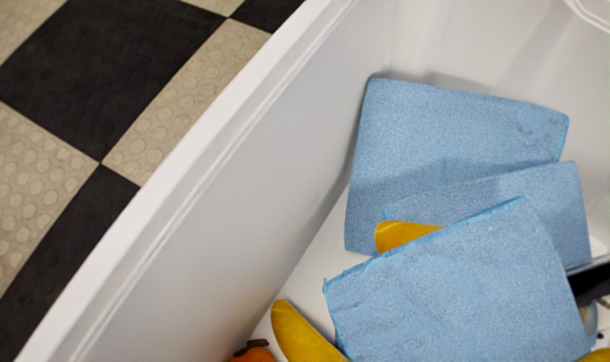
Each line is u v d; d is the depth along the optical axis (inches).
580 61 13.91
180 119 24.00
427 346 14.83
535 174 16.11
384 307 15.37
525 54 15.62
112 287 8.32
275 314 18.06
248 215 12.75
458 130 16.66
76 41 26.69
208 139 9.25
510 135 16.30
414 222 16.81
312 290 19.95
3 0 28.93
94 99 24.60
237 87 9.84
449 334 14.64
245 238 13.34
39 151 23.07
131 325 9.45
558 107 15.84
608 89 14.01
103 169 22.62
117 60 25.89
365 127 17.48
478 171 17.26
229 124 9.62
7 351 18.34
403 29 16.34
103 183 22.27
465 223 14.55
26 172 22.49
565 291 13.44
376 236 16.41
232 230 12.21
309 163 15.48
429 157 17.44
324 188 18.70
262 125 10.92
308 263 20.49
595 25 12.63
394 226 15.99
